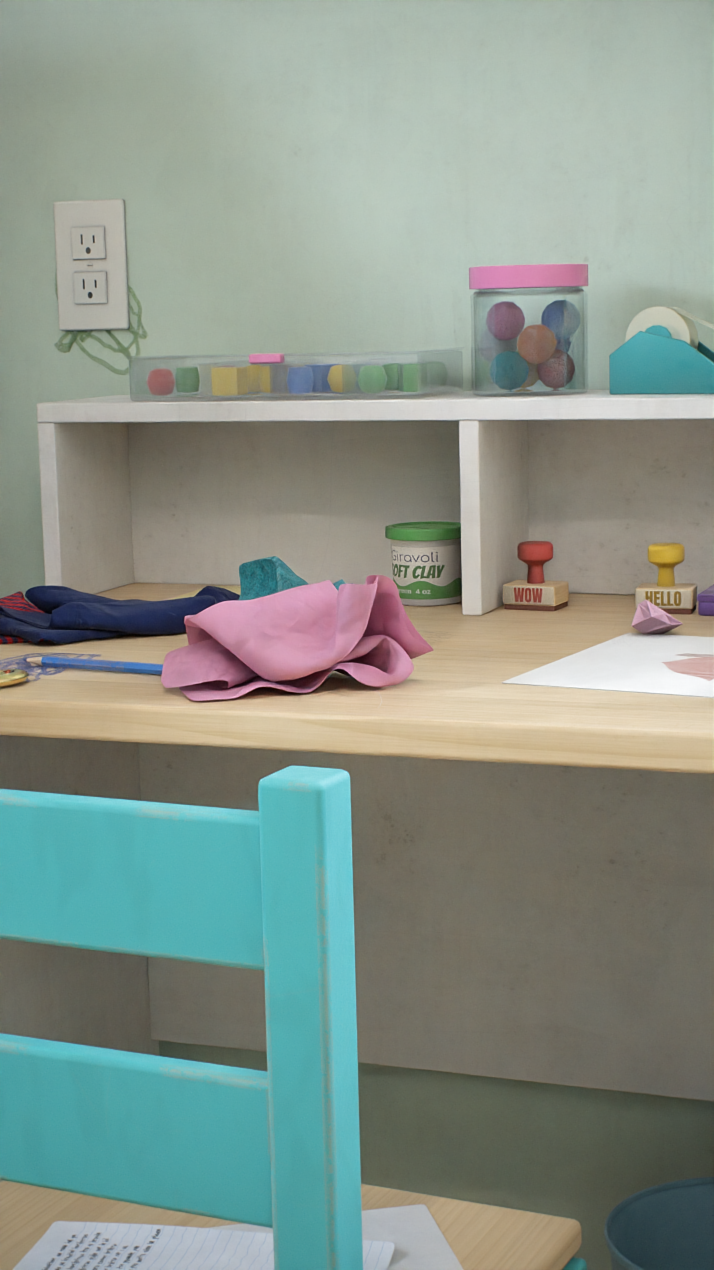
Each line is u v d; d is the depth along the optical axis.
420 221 1.779
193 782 1.886
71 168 1.887
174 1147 0.966
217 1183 0.959
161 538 1.873
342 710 1.268
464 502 1.626
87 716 1.315
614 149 1.711
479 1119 1.887
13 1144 1.005
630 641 1.490
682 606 1.614
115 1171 0.982
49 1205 1.299
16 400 1.943
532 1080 1.813
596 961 1.775
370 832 1.832
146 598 1.786
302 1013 0.916
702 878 1.731
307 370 1.684
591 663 1.404
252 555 1.844
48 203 1.901
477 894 1.805
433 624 1.599
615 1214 1.670
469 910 1.810
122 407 1.719
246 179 1.829
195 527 1.859
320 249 1.815
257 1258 1.216
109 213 1.874
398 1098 1.913
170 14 1.831
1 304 1.934
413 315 1.794
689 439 1.691
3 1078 1.002
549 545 1.655
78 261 1.892
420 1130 1.910
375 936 1.845
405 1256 1.215
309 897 0.906
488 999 1.816
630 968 1.765
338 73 1.785
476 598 1.635
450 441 1.763
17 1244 1.246
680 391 1.603
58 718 1.323
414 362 1.800
